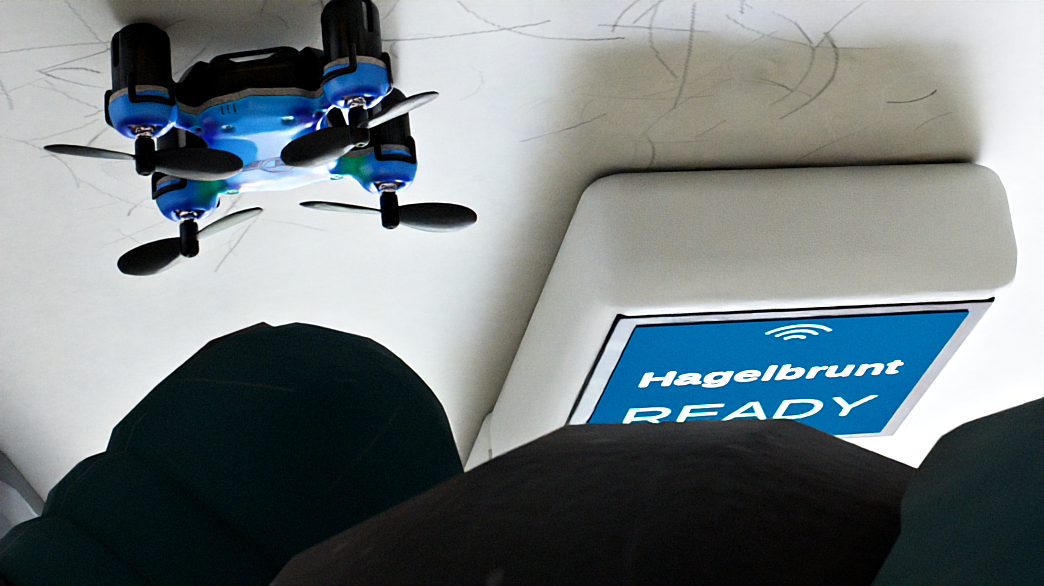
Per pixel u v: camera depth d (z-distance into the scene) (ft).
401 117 1.493
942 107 1.643
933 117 1.653
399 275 1.734
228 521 0.337
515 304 1.804
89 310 1.707
